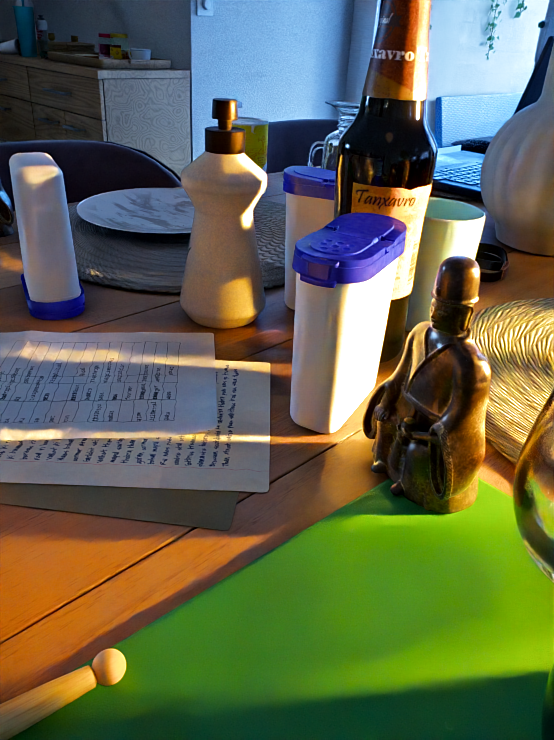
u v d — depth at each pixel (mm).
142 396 412
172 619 258
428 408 314
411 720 226
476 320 550
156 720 220
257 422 394
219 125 460
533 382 455
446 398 305
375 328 388
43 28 3064
